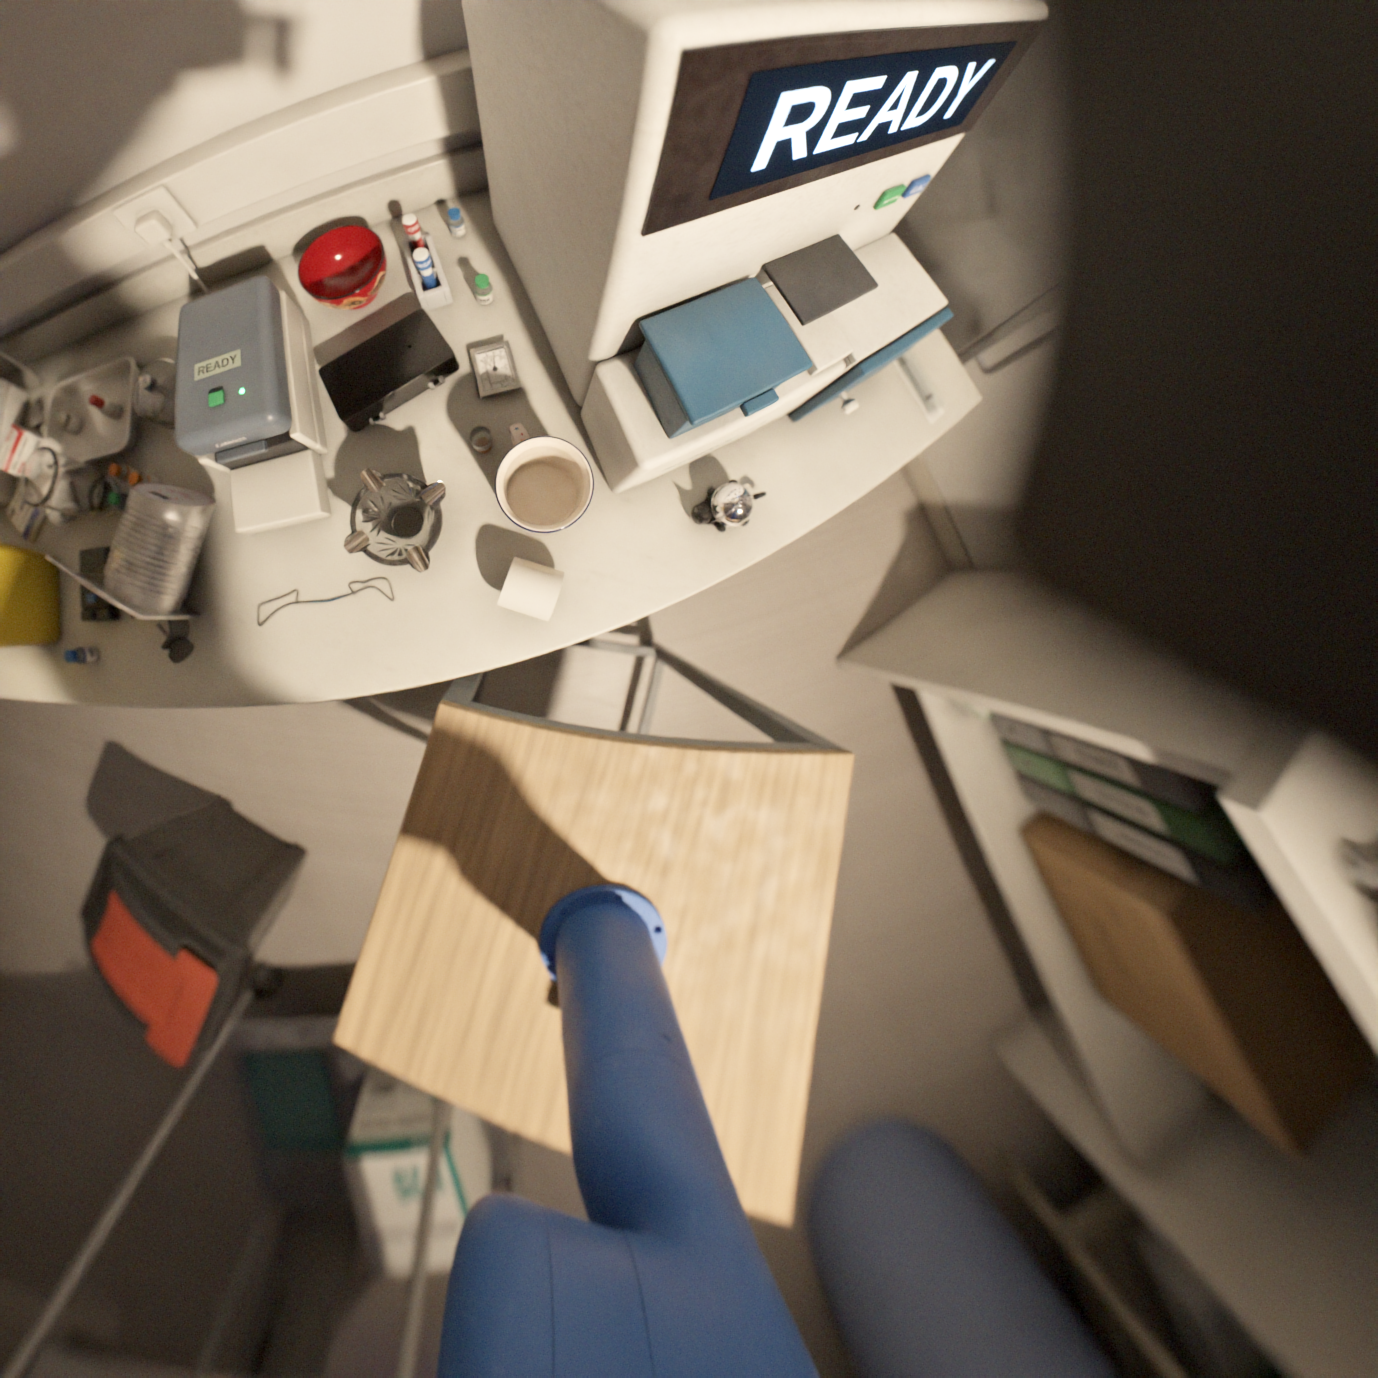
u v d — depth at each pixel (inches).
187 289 26.48
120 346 25.77
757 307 11.81
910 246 19.54
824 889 6.93
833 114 7.13
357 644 15.36
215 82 17.56
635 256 9.81
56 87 14.60
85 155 17.75
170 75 16.49
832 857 7.50
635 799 10.86
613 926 7.37
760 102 6.50
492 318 22.25
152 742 37.37
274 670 15.02
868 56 5.95
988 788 14.73
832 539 38.84
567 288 14.77
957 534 31.20
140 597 13.99
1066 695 10.43
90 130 16.89
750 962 6.17
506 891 9.48
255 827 30.85
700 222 9.37
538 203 14.76
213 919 17.04
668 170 7.52
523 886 9.52
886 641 28.46
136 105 16.94
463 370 21.08
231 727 38.64
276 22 16.30
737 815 9.50
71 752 35.94
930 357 16.20
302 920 24.75
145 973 12.83
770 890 7.49
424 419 20.14
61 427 21.90
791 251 12.22
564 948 7.18
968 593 25.67
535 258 17.90
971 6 5.35
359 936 23.60
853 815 21.91
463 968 7.76
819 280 11.56
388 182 24.53
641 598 14.61
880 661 26.10
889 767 23.30
